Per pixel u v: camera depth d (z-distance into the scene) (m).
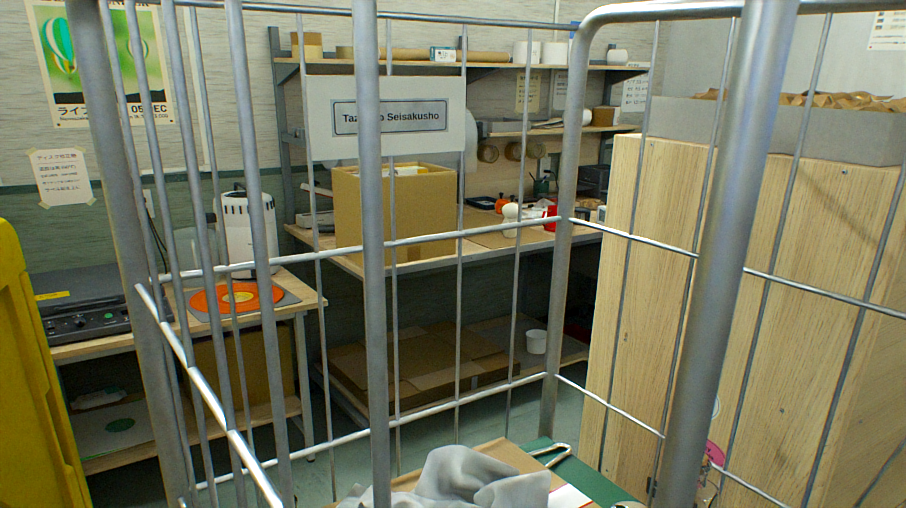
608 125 3.126
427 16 0.709
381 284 0.170
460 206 0.828
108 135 0.567
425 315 3.205
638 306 1.069
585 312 3.825
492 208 2.931
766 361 0.894
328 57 2.429
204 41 2.220
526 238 2.455
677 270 0.987
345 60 2.214
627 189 1.035
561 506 0.829
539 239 2.448
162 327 0.528
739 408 0.764
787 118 0.821
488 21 0.755
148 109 0.387
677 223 0.969
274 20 2.326
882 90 2.718
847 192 0.758
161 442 0.698
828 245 0.789
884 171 0.721
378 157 0.157
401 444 2.529
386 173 2.164
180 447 0.717
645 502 1.155
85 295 1.879
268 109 2.423
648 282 1.040
